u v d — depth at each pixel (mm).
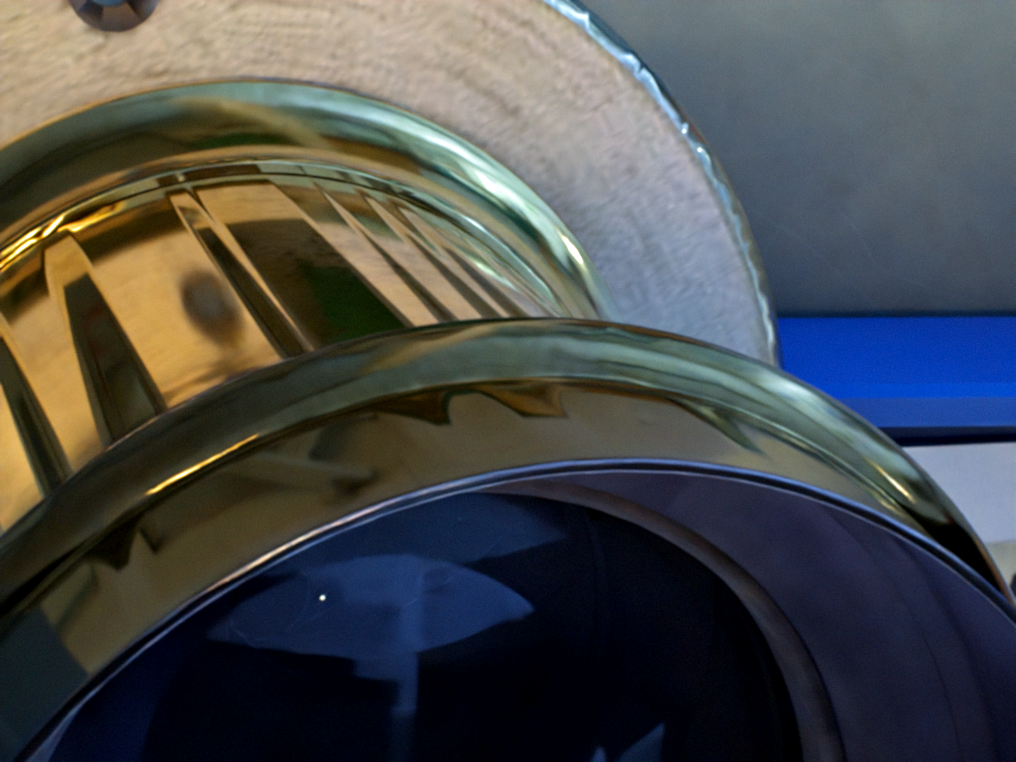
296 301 142
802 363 224
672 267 194
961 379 219
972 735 135
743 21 237
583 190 189
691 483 128
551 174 188
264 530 105
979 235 244
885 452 125
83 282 156
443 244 162
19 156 172
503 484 127
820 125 240
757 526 130
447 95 183
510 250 180
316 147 175
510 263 180
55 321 153
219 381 133
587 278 188
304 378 114
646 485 128
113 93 176
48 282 160
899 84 239
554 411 112
